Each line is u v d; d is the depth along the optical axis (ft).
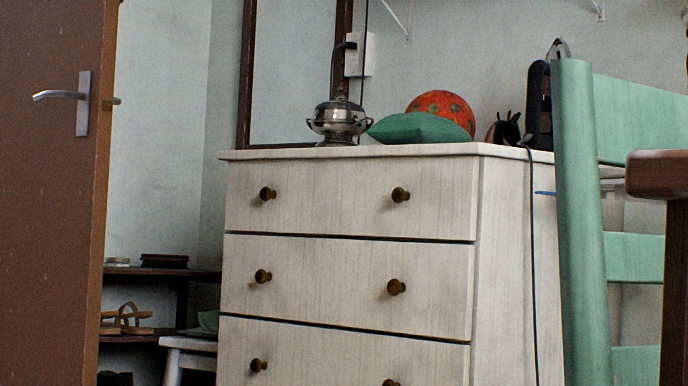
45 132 9.358
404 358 8.406
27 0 9.658
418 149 8.369
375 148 8.665
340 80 11.331
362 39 11.106
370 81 11.191
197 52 12.860
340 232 8.939
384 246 8.611
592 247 3.573
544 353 8.515
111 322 12.021
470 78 10.335
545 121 8.799
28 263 9.406
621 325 9.124
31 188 9.444
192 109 12.822
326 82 11.526
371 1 11.248
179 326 12.621
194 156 12.841
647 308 8.975
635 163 1.917
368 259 8.716
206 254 12.767
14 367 9.450
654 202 8.033
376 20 11.186
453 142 8.973
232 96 12.625
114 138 12.207
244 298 9.673
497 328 8.190
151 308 12.502
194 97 12.837
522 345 8.360
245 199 9.743
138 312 11.382
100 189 8.903
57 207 9.179
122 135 12.267
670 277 1.943
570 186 3.583
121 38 12.254
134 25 12.352
